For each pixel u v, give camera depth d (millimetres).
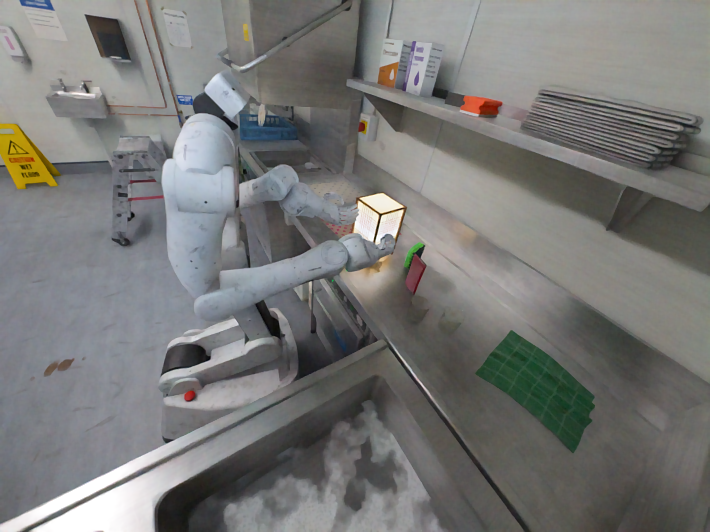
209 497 587
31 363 1362
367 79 1503
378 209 961
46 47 2323
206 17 2745
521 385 755
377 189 1659
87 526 428
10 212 2268
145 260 2066
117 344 1512
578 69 731
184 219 430
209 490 579
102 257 2021
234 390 1069
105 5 2355
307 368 1576
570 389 754
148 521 443
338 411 738
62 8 2243
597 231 789
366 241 735
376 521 598
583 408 726
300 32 1180
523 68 843
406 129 1347
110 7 2377
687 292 663
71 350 1446
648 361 747
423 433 619
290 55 1240
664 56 598
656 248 691
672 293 686
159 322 1664
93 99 2465
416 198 1384
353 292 935
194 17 2699
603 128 563
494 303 1021
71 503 437
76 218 2340
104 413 1244
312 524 579
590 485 584
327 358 1647
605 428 693
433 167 1261
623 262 756
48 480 1038
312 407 627
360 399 784
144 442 1182
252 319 963
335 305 1196
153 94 2894
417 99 910
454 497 567
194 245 461
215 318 575
